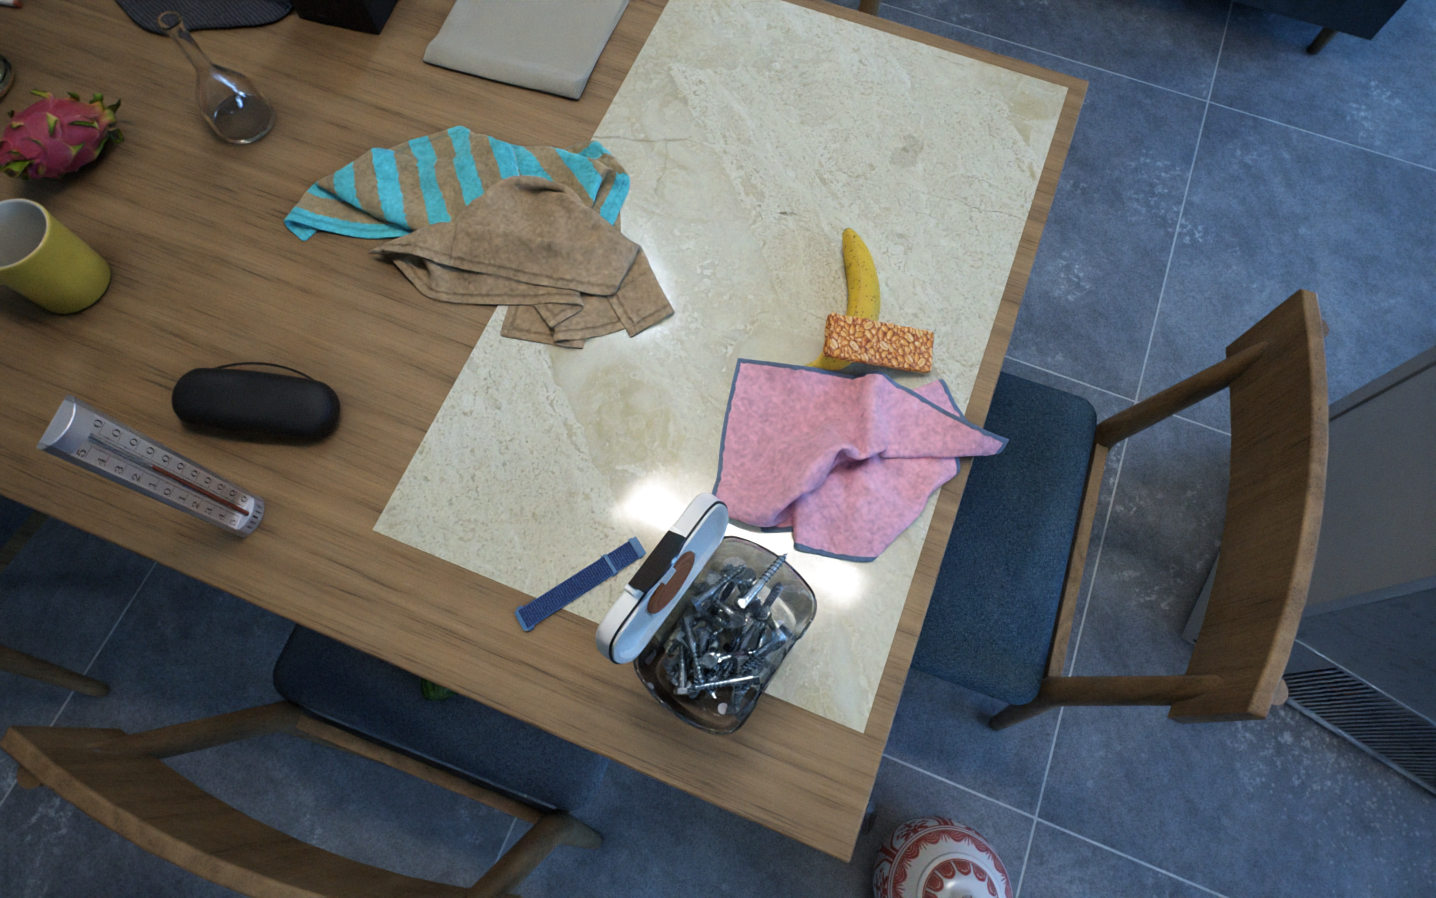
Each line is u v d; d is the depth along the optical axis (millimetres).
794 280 922
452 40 1026
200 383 831
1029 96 1015
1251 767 1451
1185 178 1882
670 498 834
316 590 800
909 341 866
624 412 866
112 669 1490
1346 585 1122
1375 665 1204
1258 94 1969
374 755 1060
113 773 739
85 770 714
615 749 752
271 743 1450
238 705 1471
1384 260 1812
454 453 848
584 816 1414
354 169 940
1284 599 754
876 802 1426
